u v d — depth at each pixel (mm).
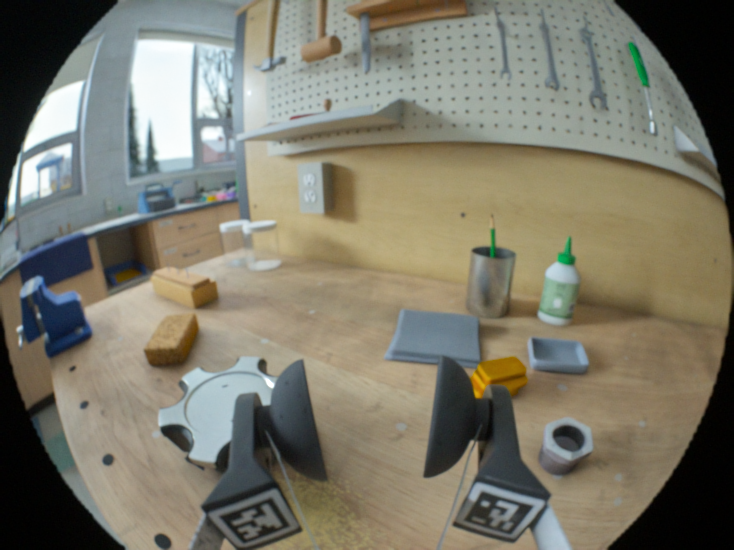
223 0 1767
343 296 556
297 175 733
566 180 433
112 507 118
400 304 516
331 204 696
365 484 199
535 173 460
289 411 70
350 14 445
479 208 535
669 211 328
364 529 159
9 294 593
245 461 57
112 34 1035
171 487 171
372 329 439
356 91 549
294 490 191
